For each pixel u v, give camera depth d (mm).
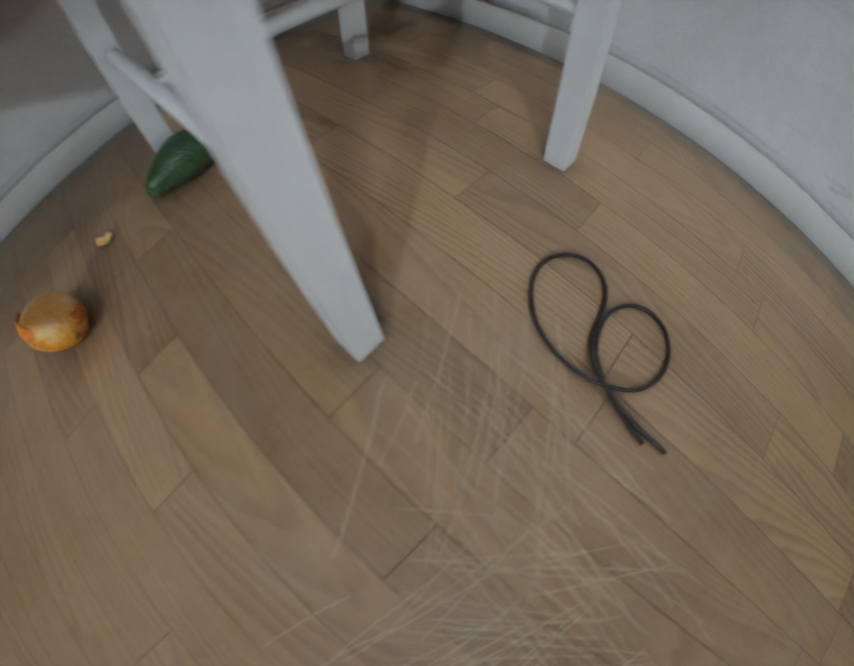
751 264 391
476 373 335
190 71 86
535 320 348
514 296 365
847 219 346
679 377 332
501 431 315
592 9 246
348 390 328
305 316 355
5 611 207
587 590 260
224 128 109
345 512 288
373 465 303
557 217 405
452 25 608
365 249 385
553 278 373
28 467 280
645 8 380
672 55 410
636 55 453
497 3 541
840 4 179
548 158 435
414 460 305
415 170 430
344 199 412
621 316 358
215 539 273
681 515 280
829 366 334
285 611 252
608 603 254
